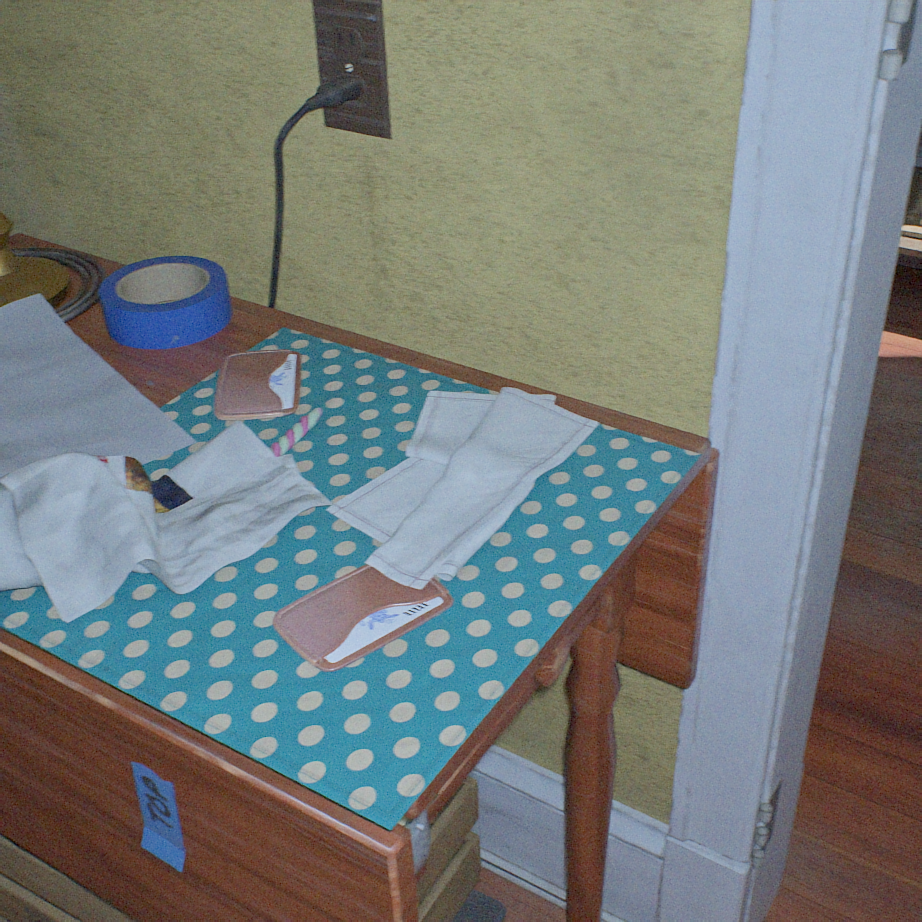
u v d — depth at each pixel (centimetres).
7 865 110.6
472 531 81.2
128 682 72.3
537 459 89.0
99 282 116.9
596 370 105.2
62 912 112.1
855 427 103.7
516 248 103.3
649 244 95.9
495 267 105.5
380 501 86.2
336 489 87.7
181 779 73.8
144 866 84.0
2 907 117.4
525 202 100.4
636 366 102.6
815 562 106.0
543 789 137.0
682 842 127.3
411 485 87.7
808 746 163.4
